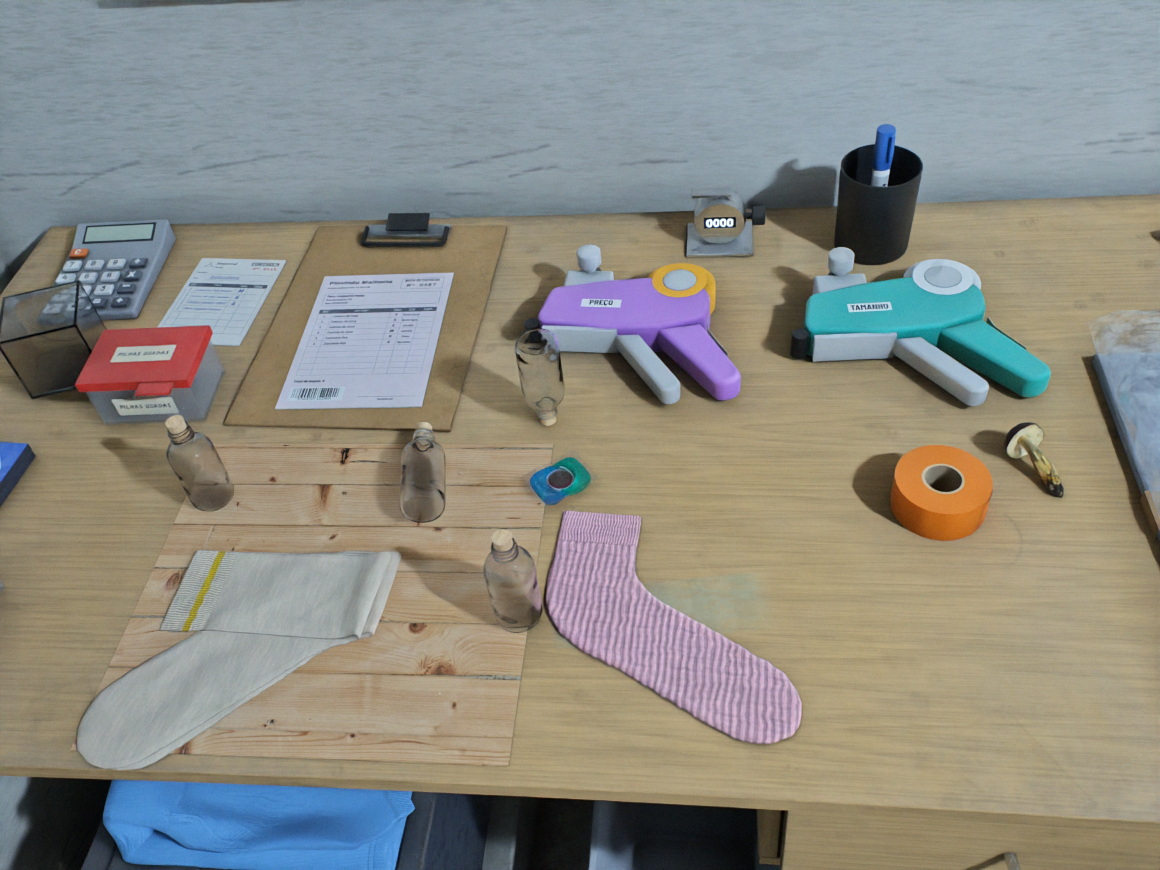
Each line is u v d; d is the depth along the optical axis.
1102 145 1.134
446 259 1.195
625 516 0.908
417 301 1.145
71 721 0.829
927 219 1.162
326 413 1.037
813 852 0.863
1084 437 0.924
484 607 0.861
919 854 0.845
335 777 0.773
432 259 1.198
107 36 1.155
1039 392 0.949
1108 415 0.939
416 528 0.927
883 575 0.845
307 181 1.263
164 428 1.052
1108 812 0.701
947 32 1.062
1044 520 0.867
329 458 0.998
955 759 0.735
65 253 1.285
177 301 1.194
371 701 0.811
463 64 1.135
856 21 1.062
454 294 1.149
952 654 0.791
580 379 1.041
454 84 1.153
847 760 0.742
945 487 0.890
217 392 1.081
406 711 0.802
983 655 0.788
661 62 1.112
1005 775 0.724
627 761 0.757
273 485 0.981
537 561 0.890
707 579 0.859
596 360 1.058
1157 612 0.799
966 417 0.954
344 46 1.134
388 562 0.888
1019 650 0.788
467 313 1.124
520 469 0.963
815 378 1.008
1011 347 0.964
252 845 1.112
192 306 1.185
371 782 0.771
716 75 1.116
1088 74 1.080
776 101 1.131
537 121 1.175
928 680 0.778
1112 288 1.054
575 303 1.064
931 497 0.852
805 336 1.004
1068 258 1.092
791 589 0.845
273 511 0.958
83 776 0.809
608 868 1.363
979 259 1.106
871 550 0.863
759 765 0.746
